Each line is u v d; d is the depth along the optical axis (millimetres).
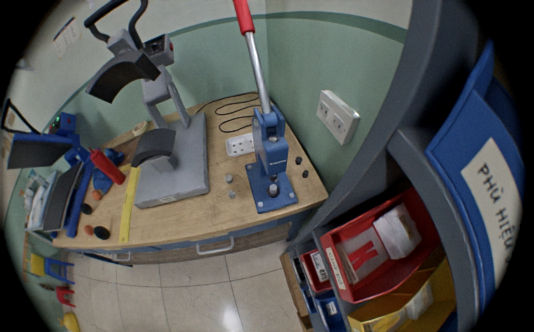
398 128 54
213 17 435
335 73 279
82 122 500
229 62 633
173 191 382
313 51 318
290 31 371
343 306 135
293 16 315
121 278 794
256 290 834
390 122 56
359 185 103
